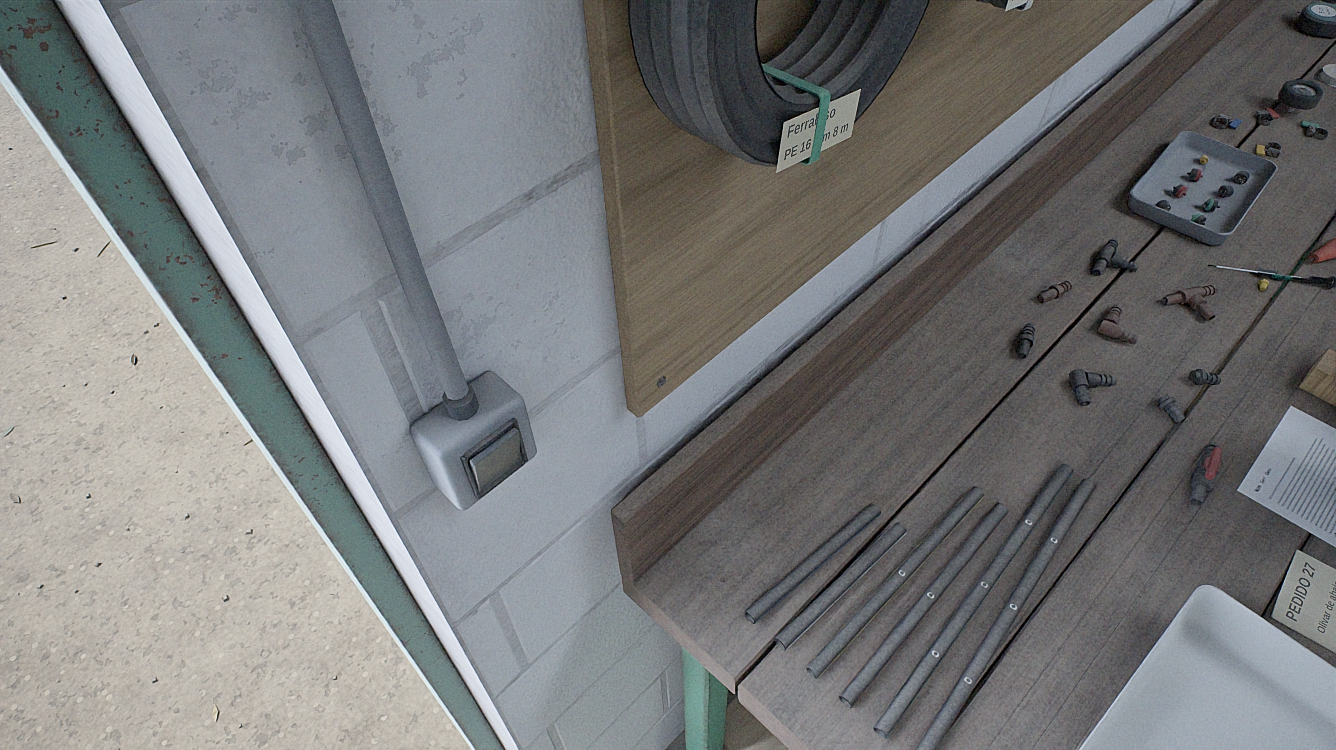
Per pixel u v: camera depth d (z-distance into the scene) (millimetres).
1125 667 874
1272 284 1208
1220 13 1483
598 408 767
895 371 1126
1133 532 970
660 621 951
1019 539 952
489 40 467
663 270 681
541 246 591
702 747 1386
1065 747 827
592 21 497
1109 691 860
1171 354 1133
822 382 1031
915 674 861
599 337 706
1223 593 859
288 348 497
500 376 637
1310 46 1588
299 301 470
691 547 972
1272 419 1063
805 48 601
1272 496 994
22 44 391
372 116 440
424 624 928
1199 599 876
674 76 495
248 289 477
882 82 609
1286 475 1012
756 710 885
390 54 428
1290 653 835
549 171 556
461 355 592
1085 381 1085
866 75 593
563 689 1085
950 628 889
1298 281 1211
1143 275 1226
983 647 877
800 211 796
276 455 640
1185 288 1207
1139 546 959
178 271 505
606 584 1001
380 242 488
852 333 1014
